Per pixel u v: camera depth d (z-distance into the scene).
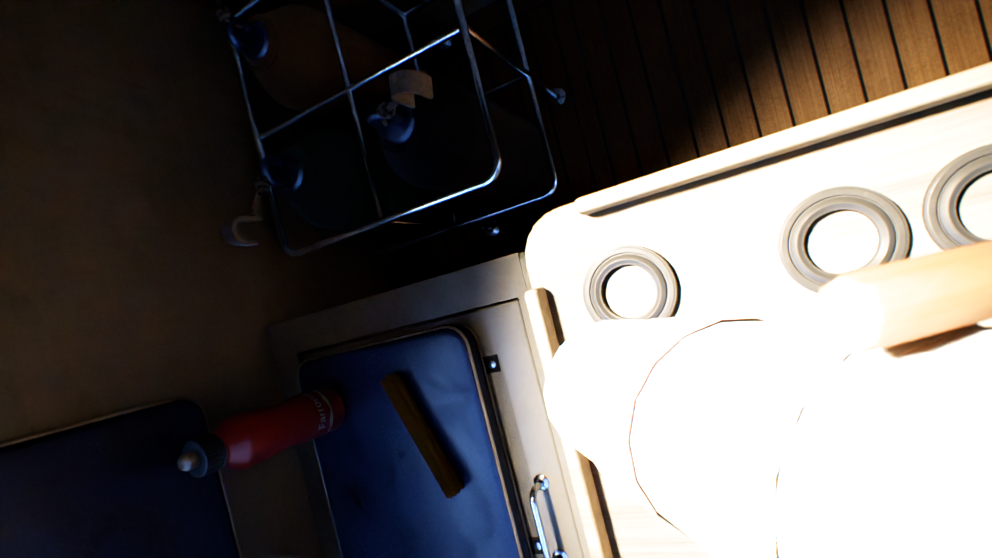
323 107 0.957
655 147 1.041
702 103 0.996
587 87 1.087
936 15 0.837
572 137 1.116
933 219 0.309
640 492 0.078
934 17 0.838
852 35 0.886
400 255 1.340
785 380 0.054
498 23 1.161
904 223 0.315
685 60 1.002
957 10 0.825
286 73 0.877
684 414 0.065
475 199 1.231
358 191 0.890
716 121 0.989
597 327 0.120
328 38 0.889
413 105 0.654
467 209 1.243
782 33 0.929
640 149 1.054
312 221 0.922
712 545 0.062
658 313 0.382
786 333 0.064
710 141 0.997
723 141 0.988
